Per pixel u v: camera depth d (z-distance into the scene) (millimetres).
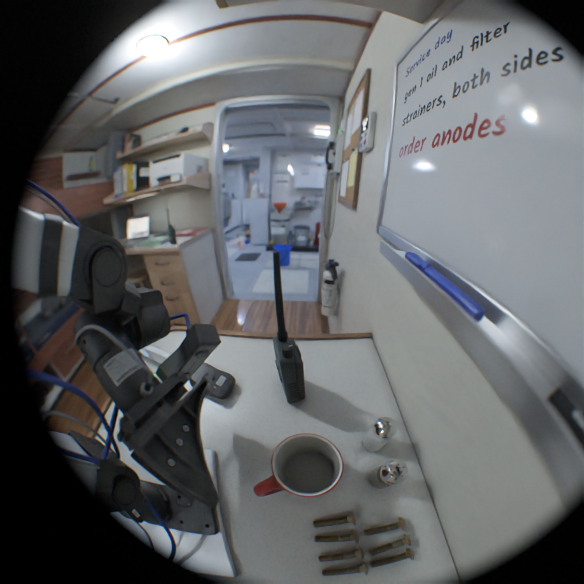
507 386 67
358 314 627
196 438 92
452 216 182
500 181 112
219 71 527
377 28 288
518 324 98
